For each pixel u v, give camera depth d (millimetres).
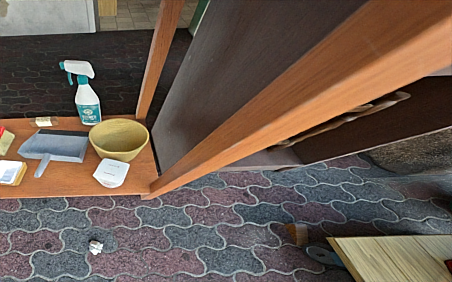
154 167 513
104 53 1248
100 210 608
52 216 601
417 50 63
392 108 396
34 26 1396
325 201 606
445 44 61
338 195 617
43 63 1191
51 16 1330
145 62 1163
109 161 407
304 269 499
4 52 1295
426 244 412
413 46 62
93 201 628
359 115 387
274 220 575
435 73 200
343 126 480
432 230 545
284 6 190
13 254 539
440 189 619
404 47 62
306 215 581
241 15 249
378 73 73
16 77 1101
